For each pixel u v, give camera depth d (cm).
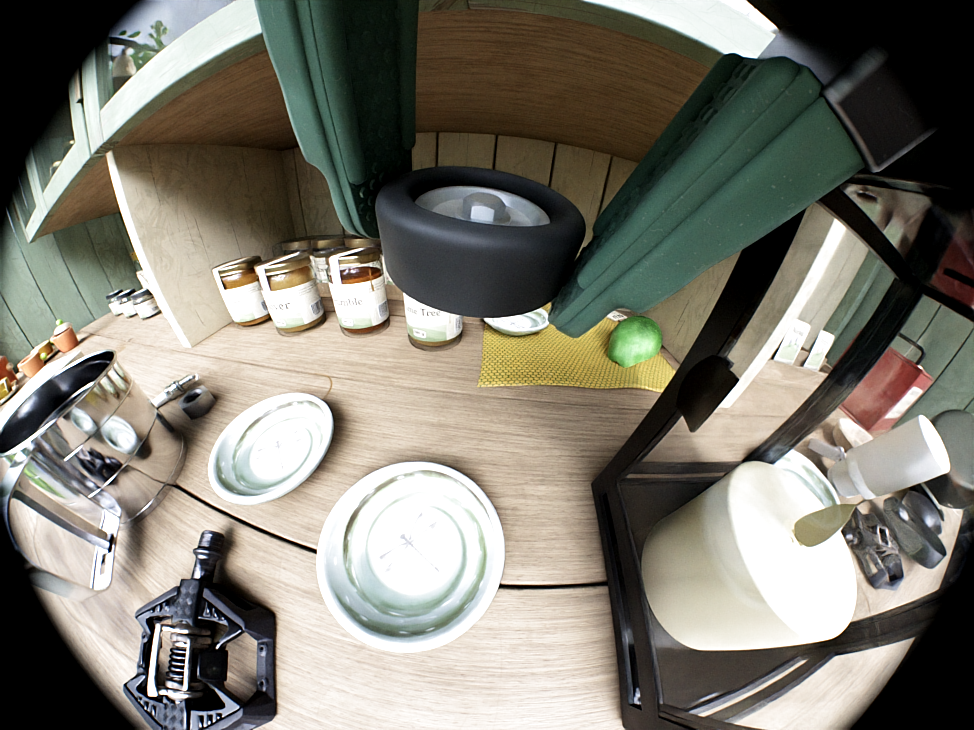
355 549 9.9
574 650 7.6
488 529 11.1
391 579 9.2
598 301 5.1
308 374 21.6
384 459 15.6
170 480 9.5
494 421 19.7
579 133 24.0
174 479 9.8
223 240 24.3
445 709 5.3
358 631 6.3
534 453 17.4
